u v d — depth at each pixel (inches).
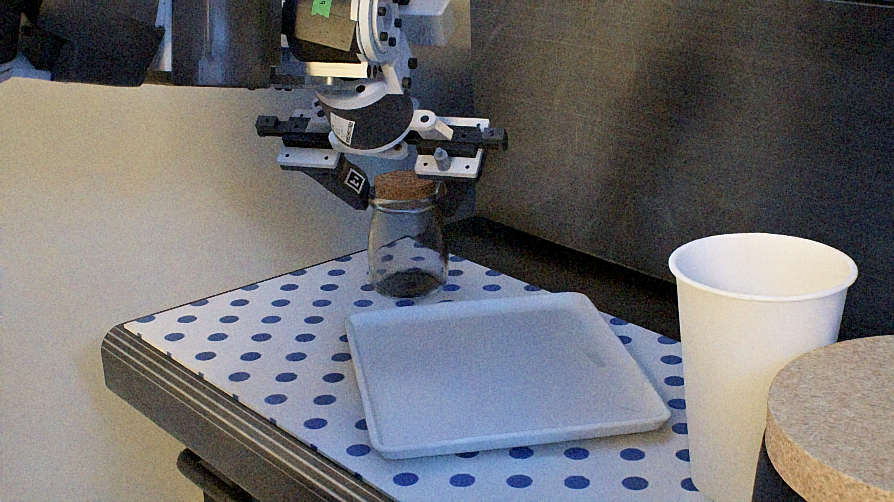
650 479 25.86
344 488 26.39
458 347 31.61
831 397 21.17
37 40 24.85
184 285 40.40
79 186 37.19
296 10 28.33
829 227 30.31
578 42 35.33
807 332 22.94
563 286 36.33
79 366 38.70
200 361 32.07
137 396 33.41
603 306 34.83
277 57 27.71
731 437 24.07
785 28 29.86
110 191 37.88
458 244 40.01
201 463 36.36
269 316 34.71
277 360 31.97
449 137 32.21
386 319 33.24
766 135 31.08
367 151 31.83
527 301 33.80
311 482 27.09
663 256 34.86
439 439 27.14
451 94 45.69
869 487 18.52
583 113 35.89
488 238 40.45
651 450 26.99
